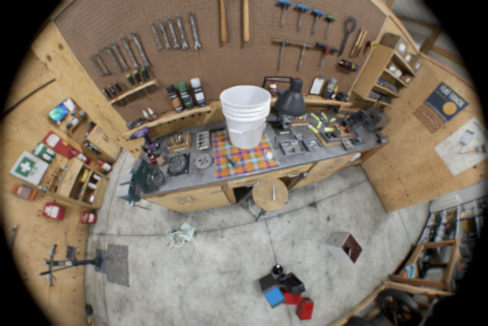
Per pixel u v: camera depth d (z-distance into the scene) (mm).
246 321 718
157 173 736
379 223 1147
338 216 1321
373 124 1024
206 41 438
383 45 332
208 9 287
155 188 681
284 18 358
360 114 871
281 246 1199
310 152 812
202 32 388
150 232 1259
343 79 729
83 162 1220
